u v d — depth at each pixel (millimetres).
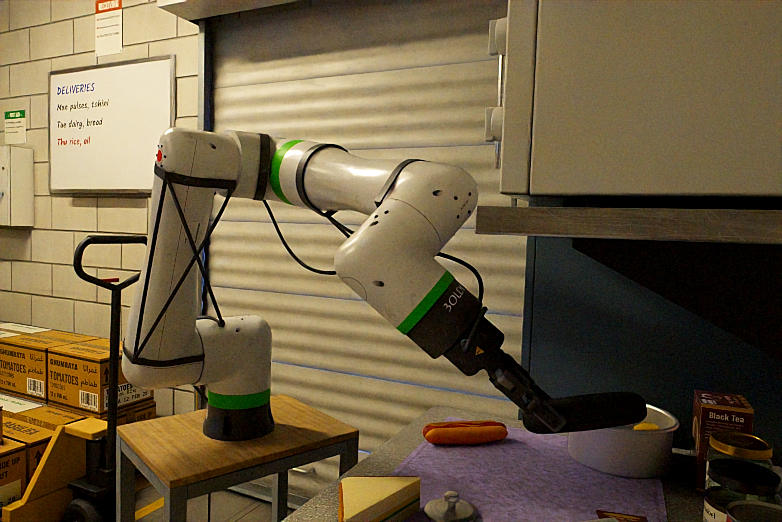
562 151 545
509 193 572
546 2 546
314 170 924
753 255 550
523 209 529
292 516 693
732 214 455
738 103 480
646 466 820
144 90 2884
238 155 982
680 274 578
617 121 522
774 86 468
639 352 996
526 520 695
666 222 477
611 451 828
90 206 3121
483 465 854
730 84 482
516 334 2046
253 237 2569
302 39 2445
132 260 2992
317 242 2424
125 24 2941
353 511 614
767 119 471
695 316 955
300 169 939
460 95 2133
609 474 833
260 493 2568
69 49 3143
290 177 961
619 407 699
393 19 2260
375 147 2301
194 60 2743
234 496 2586
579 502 746
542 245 1062
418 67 2217
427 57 2198
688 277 575
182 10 2472
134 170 2940
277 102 2513
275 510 1488
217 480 1036
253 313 2583
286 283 2506
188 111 2774
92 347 2633
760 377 917
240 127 2609
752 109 476
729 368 936
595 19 527
